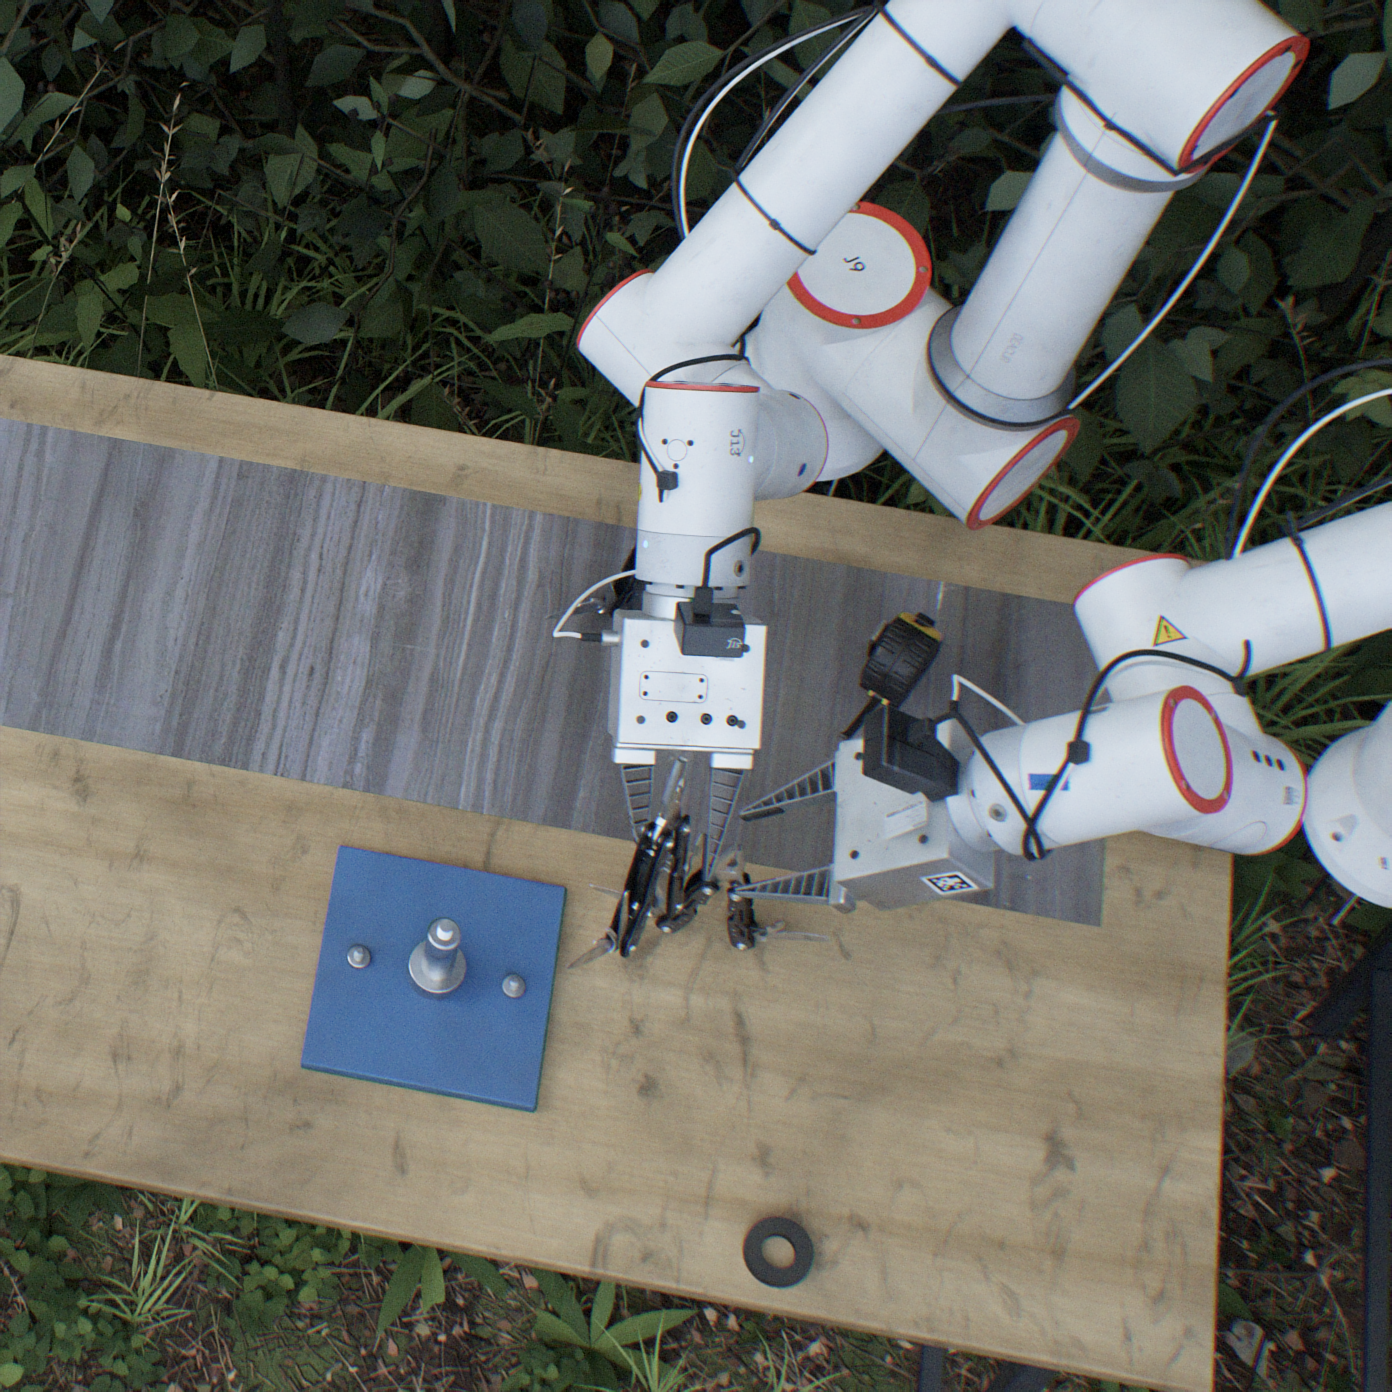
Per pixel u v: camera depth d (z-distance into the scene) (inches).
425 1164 98.84
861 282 103.61
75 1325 125.58
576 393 127.33
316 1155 99.00
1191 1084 99.84
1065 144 93.10
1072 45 90.14
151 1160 98.97
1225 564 85.89
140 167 141.08
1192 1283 96.96
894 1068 100.15
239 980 101.65
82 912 102.75
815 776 89.37
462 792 104.54
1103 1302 96.71
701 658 91.57
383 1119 99.51
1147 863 103.25
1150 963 101.68
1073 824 82.13
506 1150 99.03
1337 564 84.64
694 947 102.05
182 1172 98.78
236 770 105.00
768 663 106.61
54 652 107.00
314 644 107.06
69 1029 100.94
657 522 91.43
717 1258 97.42
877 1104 99.61
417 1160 98.90
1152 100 88.82
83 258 131.04
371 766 104.99
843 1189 98.38
